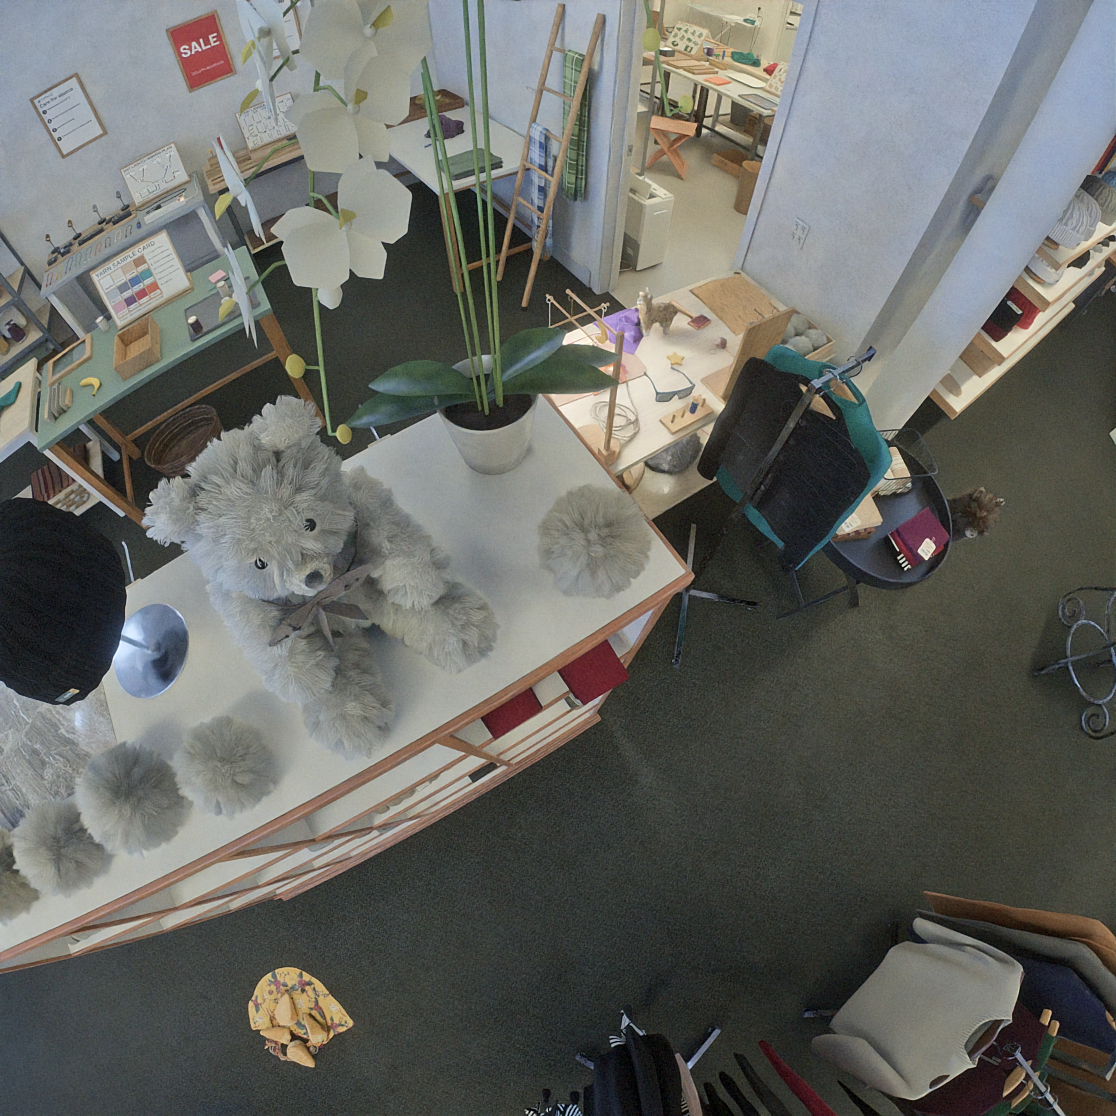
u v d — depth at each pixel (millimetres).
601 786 2026
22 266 2487
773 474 1491
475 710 606
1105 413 3054
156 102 2329
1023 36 696
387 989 1634
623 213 2808
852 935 1694
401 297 3308
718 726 2127
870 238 1518
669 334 1892
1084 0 622
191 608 656
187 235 3256
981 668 2194
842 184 1481
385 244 3612
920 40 926
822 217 1638
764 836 1915
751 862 1869
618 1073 1003
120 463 2744
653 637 2305
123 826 447
